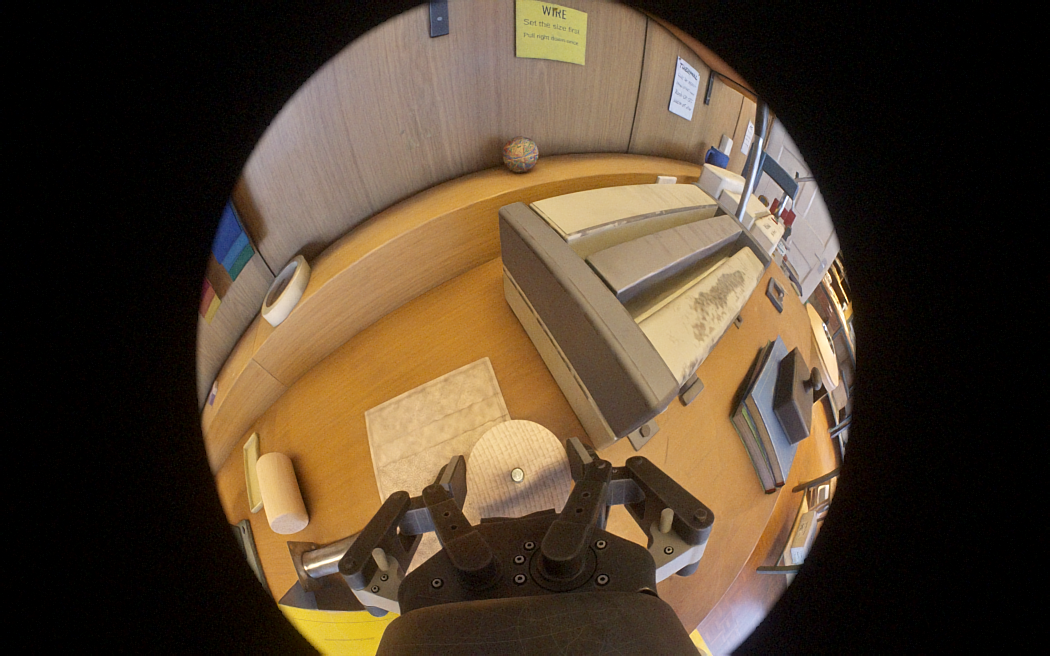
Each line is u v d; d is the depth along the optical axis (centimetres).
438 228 25.7
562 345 20.0
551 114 29.1
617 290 15.6
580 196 21.2
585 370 17.9
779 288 35.9
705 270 26.2
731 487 19.5
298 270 18.8
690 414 24.2
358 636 8.3
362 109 14.5
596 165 32.8
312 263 23.0
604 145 38.6
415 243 25.4
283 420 22.5
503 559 6.0
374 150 20.6
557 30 14.1
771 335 30.2
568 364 20.7
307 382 25.6
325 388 25.3
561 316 17.9
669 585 15.4
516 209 19.6
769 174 36.5
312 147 13.3
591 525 6.3
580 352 17.5
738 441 22.0
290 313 18.9
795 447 15.5
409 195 29.7
